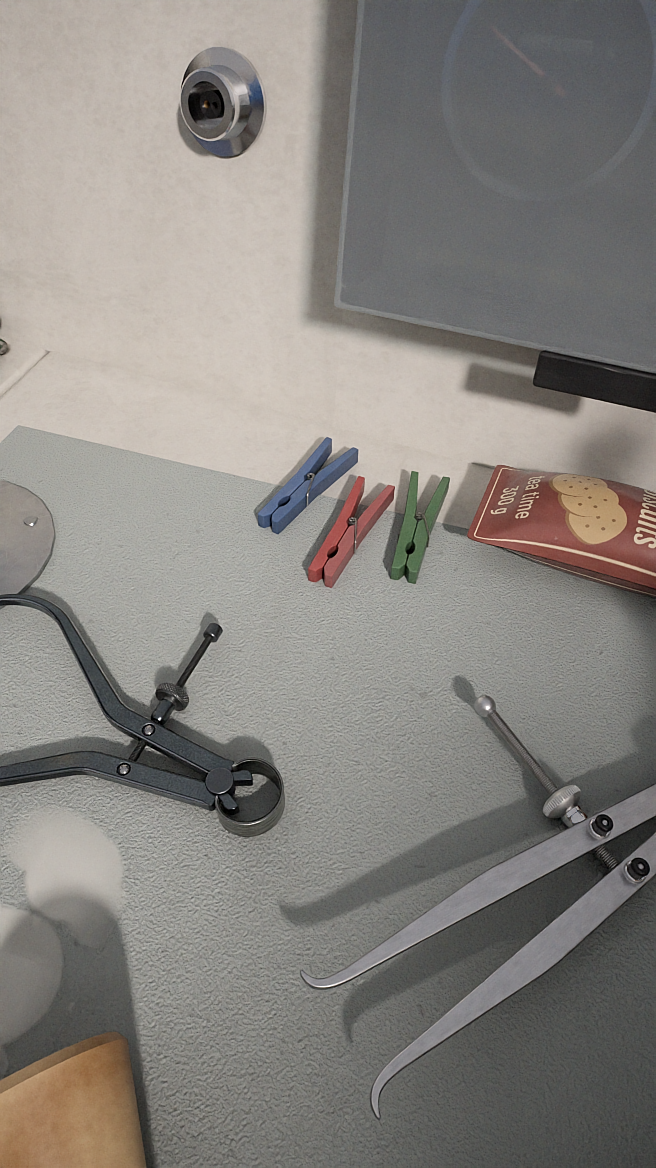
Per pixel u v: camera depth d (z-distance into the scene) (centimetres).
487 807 29.6
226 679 33.4
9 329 51.2
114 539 39.0
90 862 27.9
